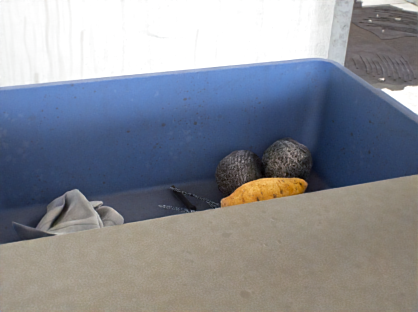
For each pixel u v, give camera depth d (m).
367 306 0.271
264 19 0.927
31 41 0.827
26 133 0.796
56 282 0.277
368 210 0.336
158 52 0.895
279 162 0.864
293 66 0.889
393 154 0.773
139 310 0.264
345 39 0.936
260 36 0.938
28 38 0.824
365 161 0.828
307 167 0.873
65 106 0.799
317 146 0.937
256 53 0.950
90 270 0.285
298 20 0.947
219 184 0.852
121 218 0.783
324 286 0.282
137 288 0.275
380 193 0.351
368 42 1.893
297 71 0.894
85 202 0.775
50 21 0.823
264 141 0.922
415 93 1.547
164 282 0.280
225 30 0.914
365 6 2.225
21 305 0.263
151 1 0.856
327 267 0.293
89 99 0.806
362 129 0.830
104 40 0.860
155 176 0.883
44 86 0.780
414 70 1.701
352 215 0.331
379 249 0.307
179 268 0.288
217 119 0.881
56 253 0.294
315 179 0.932
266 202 0.339
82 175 0.845
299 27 0.954
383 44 1.878
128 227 0.314
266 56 0.958
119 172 0.862
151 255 0.296
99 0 0.831
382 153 0.793
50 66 0.852
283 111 0.913
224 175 0.844
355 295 0.277
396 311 0.269
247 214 0.328
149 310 0.264
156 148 0.866
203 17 0.893
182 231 0.313
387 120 0.780
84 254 0.294
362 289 0.281
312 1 0.940
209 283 0.280
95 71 0.877
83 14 0.833
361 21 2.072
